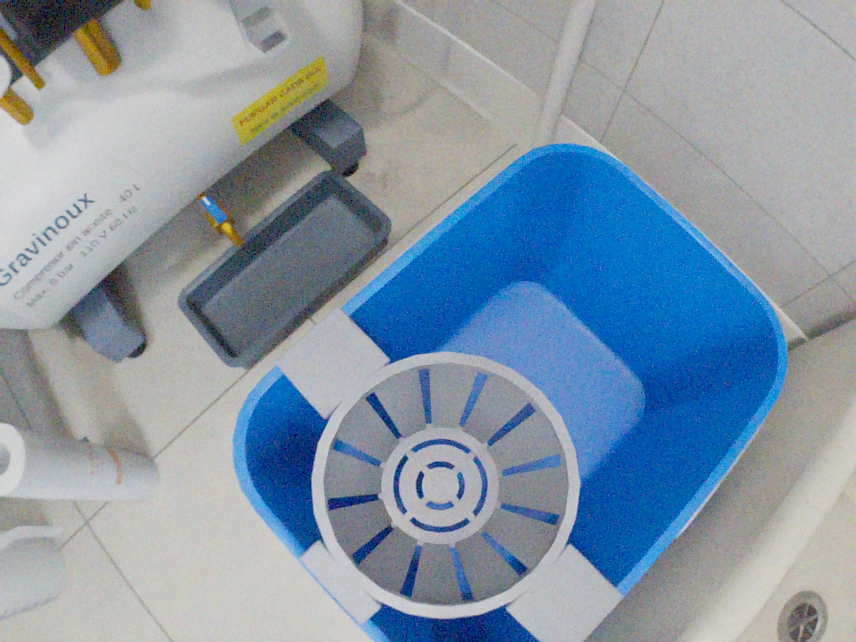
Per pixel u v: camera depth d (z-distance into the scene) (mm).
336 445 577
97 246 470
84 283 498
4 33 300
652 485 415
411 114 760
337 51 521
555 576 321
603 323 591
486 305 627
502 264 569
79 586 563
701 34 403
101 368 648
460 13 635
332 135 643
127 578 568
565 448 345
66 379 644
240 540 586
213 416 630
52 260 435
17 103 342
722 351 444
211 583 570
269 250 691
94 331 569
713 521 398
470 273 512
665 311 488
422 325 519
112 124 410
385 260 689
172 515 593
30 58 361
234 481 606
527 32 574
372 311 404
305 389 357
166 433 623
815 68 337
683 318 473
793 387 458
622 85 526
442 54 726
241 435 354
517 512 560
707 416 432
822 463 320
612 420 588
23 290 429
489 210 430
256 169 734
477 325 622
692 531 417
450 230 402
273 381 365
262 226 650
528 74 631
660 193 602
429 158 735
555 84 486
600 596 316
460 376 383
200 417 629
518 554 358
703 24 394
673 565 395
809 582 501
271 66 478
